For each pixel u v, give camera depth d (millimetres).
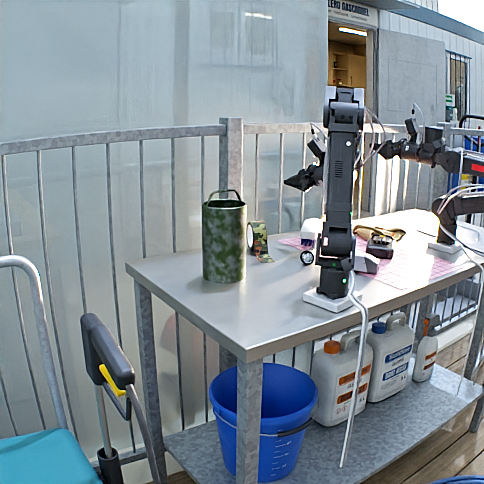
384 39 4835
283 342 889
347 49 8782
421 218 1759
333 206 998
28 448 963
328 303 990
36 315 996
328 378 1453
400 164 5311
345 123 993
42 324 1003
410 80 5066
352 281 1013
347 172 992
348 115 984
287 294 1076
